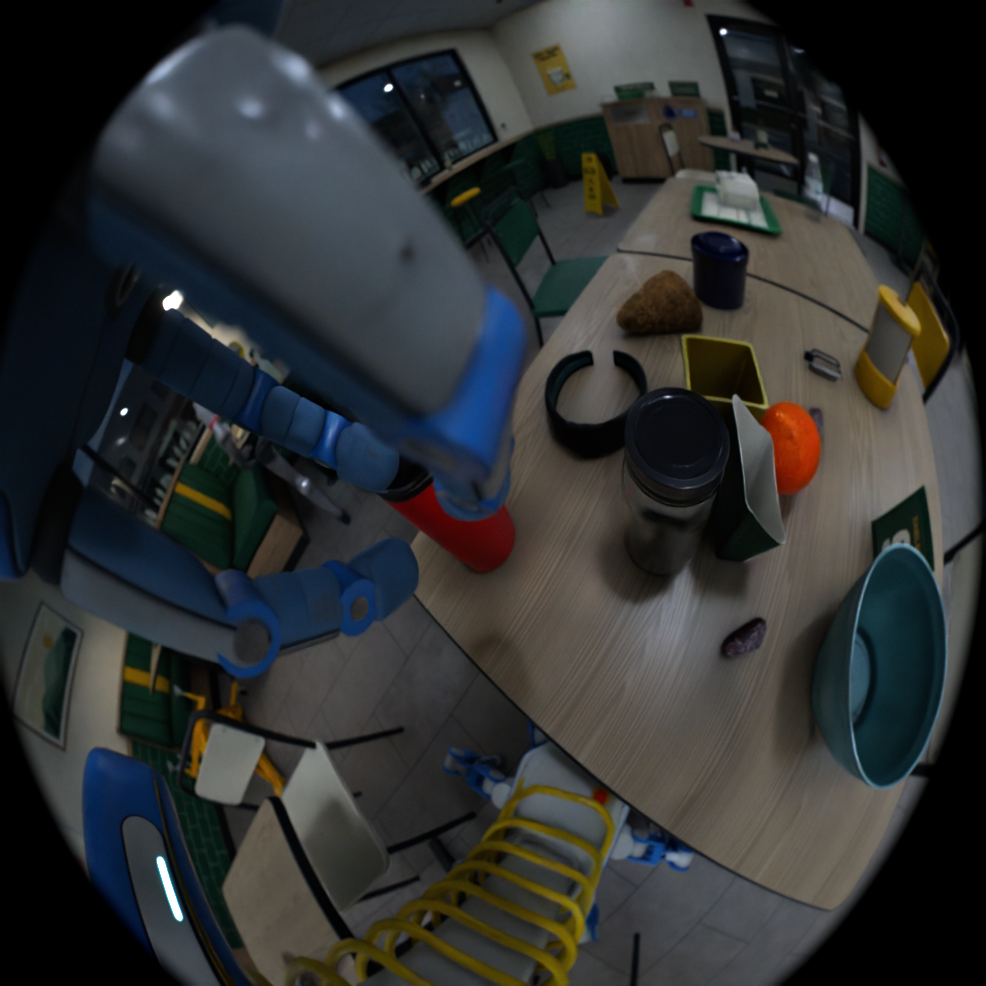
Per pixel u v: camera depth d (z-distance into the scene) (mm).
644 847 407
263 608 53
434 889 276
